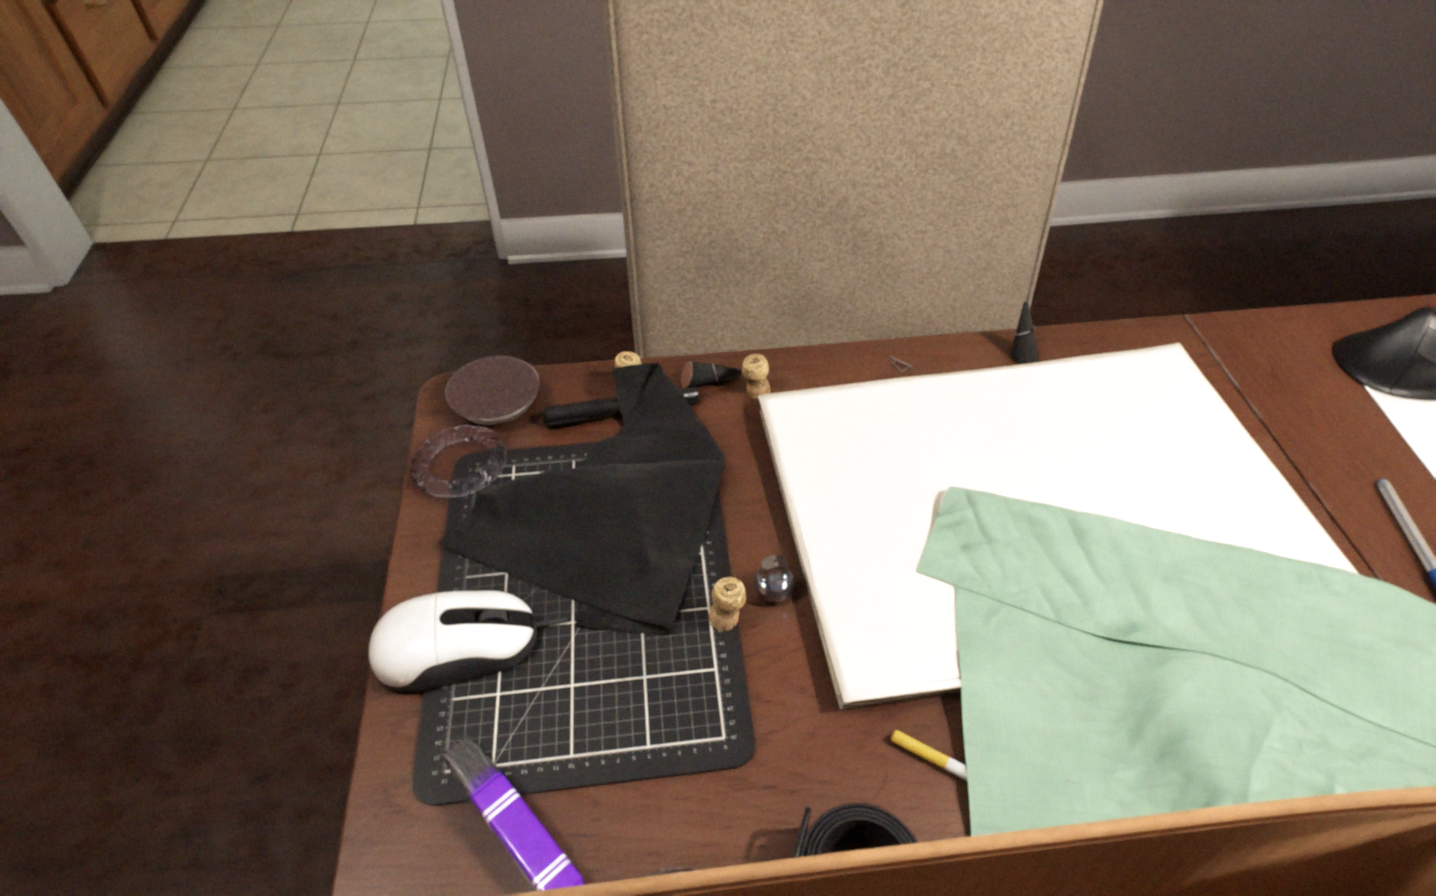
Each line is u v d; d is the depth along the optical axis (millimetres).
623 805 576
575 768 590
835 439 771
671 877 254
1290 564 664
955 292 1008
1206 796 548
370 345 2039
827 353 876
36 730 1416
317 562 1631
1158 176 2325
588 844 560
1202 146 2283
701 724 610
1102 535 684
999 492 731
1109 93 2148
